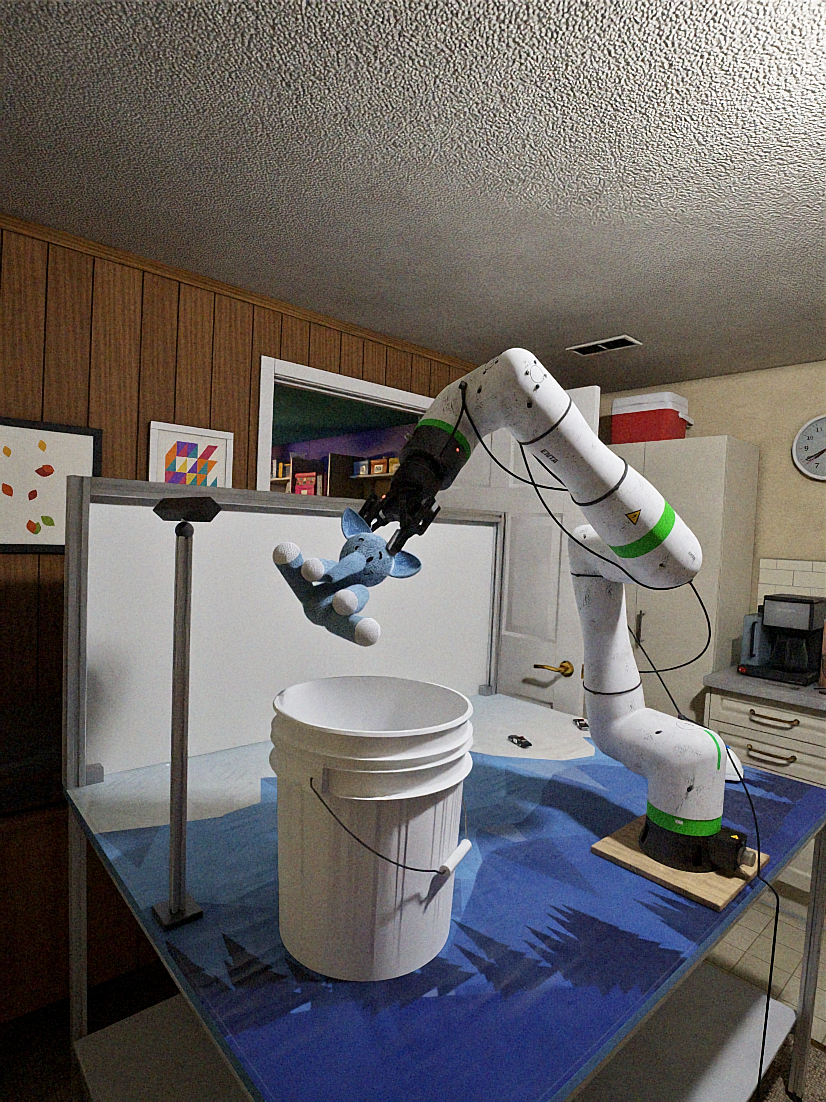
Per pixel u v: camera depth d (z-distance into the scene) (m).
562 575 2.341
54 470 1.814
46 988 1.472
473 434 0.973
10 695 1.779
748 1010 1.526
